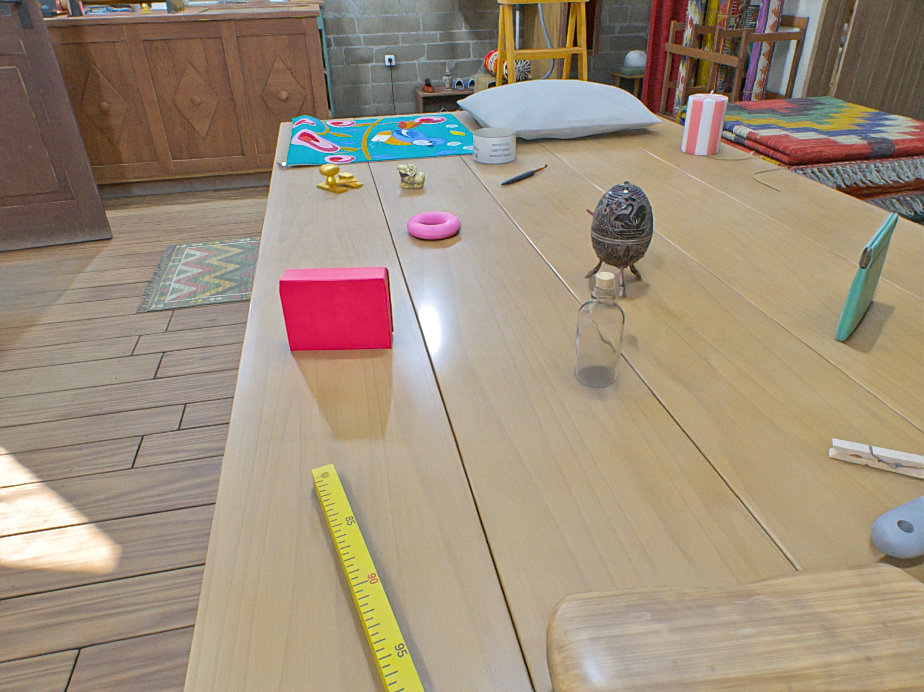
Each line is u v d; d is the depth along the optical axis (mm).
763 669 282
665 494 450
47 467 1665
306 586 389
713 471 469
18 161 2815
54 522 1497
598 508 440
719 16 4019
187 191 3729
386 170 1182
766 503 440
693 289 728
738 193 1023
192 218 3327
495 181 1107
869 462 468
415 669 325
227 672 343
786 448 489
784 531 419
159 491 1579
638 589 322
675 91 4822
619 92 1401
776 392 552
